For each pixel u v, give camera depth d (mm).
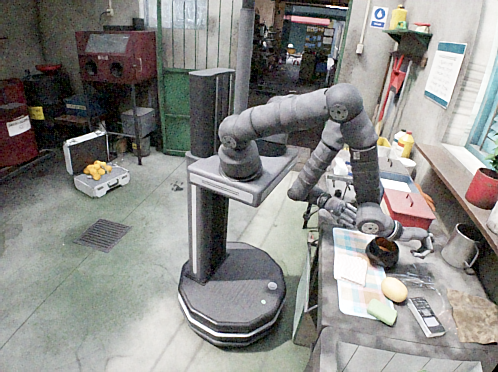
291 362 1355
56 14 3133
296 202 2696
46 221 2173
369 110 2766
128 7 2896
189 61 3015
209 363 1328
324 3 10784
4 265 1719
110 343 1366
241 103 1045
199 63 2998
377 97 2688
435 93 1488
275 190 2871
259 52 7056
